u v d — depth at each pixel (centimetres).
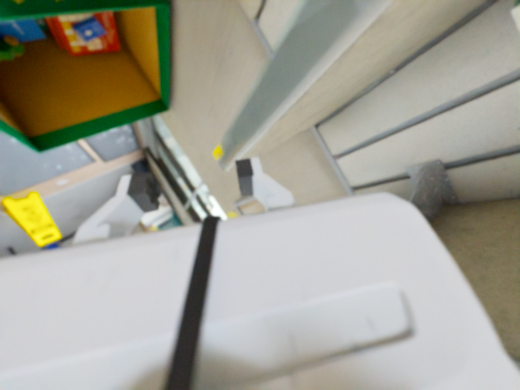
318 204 9.0
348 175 41.1
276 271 7.1
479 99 22.4
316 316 6.5
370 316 6.5
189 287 6.3
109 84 96.1
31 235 239.4
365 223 8.3
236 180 92.1
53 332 6.1
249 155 25.2
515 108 20.8
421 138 28.3
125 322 6.2
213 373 5.7
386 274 7.1
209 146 95.3
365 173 37.9
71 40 81.6
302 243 7.7
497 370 5.5
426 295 6.6
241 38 46.0
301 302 6.5
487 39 19.9
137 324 6.2
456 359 5.6
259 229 8.1
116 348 5.9
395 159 32.5
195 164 129.7
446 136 26.2
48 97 85.6
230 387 5.5
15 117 80.3
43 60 86.9
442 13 13.4
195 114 88.1
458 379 5.4
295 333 6.2
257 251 7.6
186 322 5.5
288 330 6.3
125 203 10.3
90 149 224.5
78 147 208.6
